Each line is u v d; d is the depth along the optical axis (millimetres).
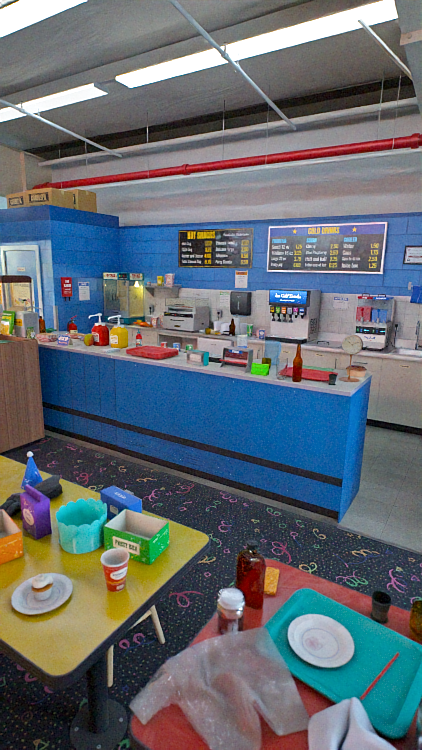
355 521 3182
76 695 1836
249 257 6225
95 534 1592
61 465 3991
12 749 1625
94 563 1536
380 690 1084
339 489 3080
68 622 1277
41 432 4480
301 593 1385
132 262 7384
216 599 2393
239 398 3375
